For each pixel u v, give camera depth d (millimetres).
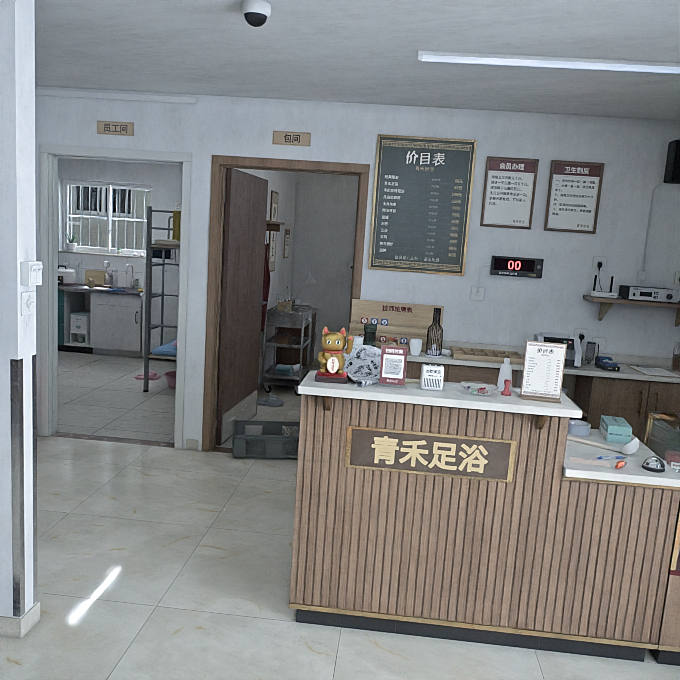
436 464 2629
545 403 2526
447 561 2690
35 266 2409
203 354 4798
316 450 2668
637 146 4327
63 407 5780
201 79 4046
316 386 2545
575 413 2454
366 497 2679
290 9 2670
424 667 2582
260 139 4532
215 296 4725
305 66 3560
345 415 2635
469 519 2655
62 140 4653
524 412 2470
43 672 2405
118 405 5962
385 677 2507
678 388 4145
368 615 2755
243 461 4741
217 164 4571
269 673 2484
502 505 2640
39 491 3982
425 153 4440
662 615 2652
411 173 4468
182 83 4197
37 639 2590
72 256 8483
